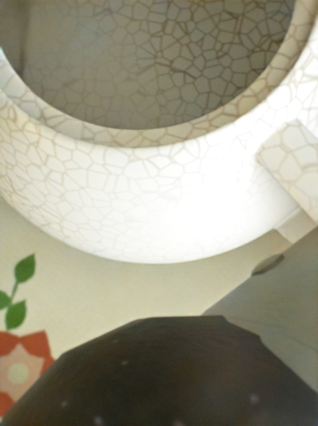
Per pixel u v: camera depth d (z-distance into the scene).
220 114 0.174
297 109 0.178
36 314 0.244
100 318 0.243
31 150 0.181
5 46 0.250
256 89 0.175
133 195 0.182
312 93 0.180
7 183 0.203
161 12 0.260
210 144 0.170
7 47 0.250
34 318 0.244
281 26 0.251
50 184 0.188
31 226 0.251
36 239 0.250
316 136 0.191
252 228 0.205
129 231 0.195
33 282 0.247
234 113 0.174
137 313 0.243
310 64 0.174
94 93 0.255
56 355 0.241
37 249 0.249
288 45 0.177
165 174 0.175
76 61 0.258
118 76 0.256
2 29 0.248
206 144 0.170
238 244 0.213
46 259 0.248
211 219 0.193
